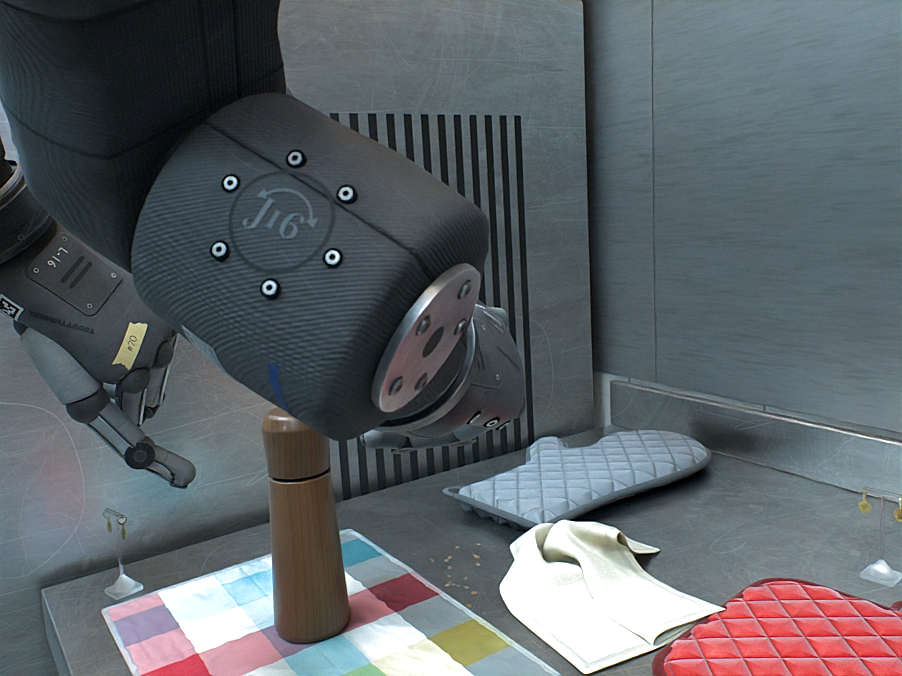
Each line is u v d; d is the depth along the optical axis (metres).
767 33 0.809
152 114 0.194
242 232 0.186
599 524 0.689
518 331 0.976
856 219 0.759
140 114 0.190
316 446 0.550
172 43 0.187
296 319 0.182
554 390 1.021
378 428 0.291
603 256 1.043
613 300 1.039
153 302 0.209
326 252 0.181
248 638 0.578
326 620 0.565
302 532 0.553
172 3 0.181
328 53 0.797
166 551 0.758
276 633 0.581
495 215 0.936
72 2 0.160
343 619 0.577
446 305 0.204
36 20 0.165
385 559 0.690
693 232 0.917
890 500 0.757
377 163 0.197
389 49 0.835
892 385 0.754
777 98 0.809
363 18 0.815
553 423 1.026
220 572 0.687
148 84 0.187
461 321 0.224
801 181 0.800
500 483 0.783
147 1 0.175
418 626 0.578
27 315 0.415
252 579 0.669
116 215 0.206
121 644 0.583
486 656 0.536
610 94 0.993
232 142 0.194
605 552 0.644
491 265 0.942
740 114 0.846
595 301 1.067
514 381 0.372
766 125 0.823
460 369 0.288
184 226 0.192
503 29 0.915
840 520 0.722
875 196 0.742
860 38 0.734
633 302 1.010
